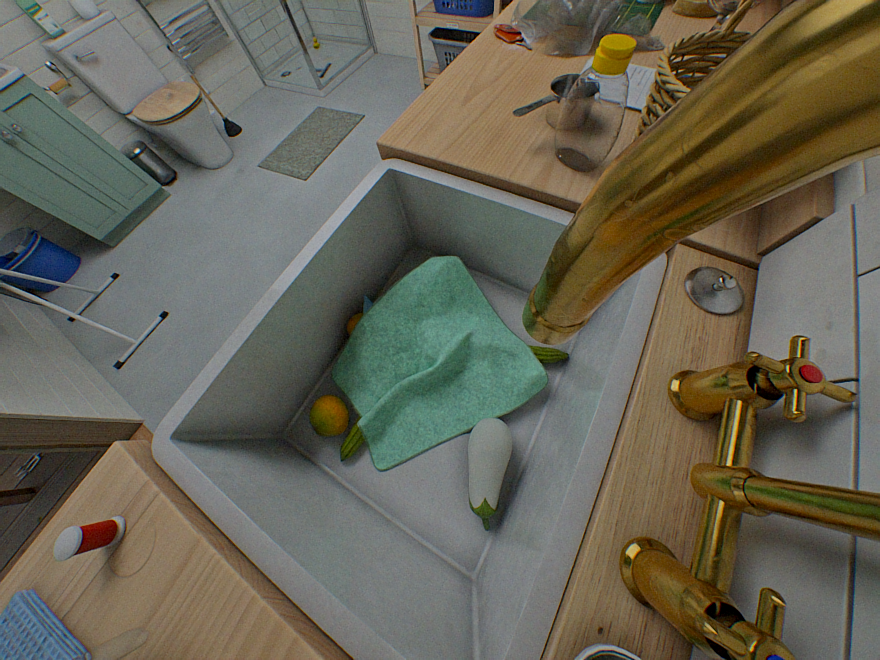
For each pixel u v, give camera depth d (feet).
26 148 4.289
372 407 1.687
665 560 0.688
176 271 5.417
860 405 0.582
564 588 0.797
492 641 0.868
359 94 7.369
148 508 0.934
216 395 1.227
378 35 7.791
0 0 4.091
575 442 1.033
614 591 0.758
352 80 7.727
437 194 1.615
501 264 1.891
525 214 1.406
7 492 3.668
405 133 1.635
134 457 1.027
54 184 4.735
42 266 5.240
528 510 1.161
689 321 1.050
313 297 1.529
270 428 1.653
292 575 0.873
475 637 0.994
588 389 1.170
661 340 1.032
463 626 1.025
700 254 1.161
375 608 0.886
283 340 1.461
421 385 1.767
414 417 1.751
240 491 1.060
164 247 5.741
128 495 0.958
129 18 5.377
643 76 1.628
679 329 1.041
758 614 0.473
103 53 4.984
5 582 0.874
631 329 1.093
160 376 4.494
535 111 1.605
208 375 1.193
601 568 0.783
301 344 1.599
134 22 5.460
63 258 5.530
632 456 0.890
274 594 0.842
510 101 1.668
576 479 0.908
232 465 1.187
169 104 5.289
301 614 0.829
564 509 0.878
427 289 1.811
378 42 7.969
